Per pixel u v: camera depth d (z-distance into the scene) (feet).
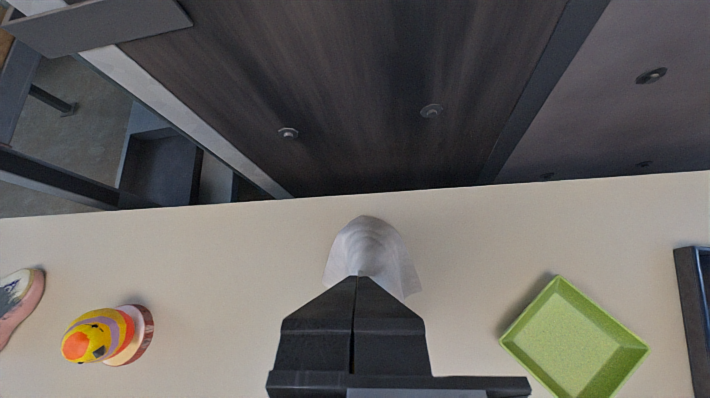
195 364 1.119
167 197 3.595
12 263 1.436
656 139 1.876
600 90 1.384
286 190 2.332
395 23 0.991
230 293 1.181
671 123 1.702
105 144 5.003
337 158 1.875
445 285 1.041
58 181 1.716
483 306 0.998
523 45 1.109
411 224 1.130
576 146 1.905
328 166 1.974
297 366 0.324
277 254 1.194
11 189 5.091
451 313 1.010
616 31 1.072
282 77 1.193
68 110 5.380
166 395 1.104
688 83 1.372
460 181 2.361
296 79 1.207
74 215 1.457
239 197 4.184
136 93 1.217
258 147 1.694
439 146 1.803
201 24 0.954
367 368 0.320
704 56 1.215
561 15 0.991
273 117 1.437
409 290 1.046
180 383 1.108
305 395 0.305
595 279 0.962
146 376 1.140
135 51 1.037
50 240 1.436
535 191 1.083
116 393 1.141
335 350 0.337
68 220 1.454
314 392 0.301
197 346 1.139
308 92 1.284
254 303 1.150
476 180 2.360
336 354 0.333
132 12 0.876
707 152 2.106
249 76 1.177
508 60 1.175
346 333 0.351
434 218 1.121
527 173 2.283
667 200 0.994
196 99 1.286
